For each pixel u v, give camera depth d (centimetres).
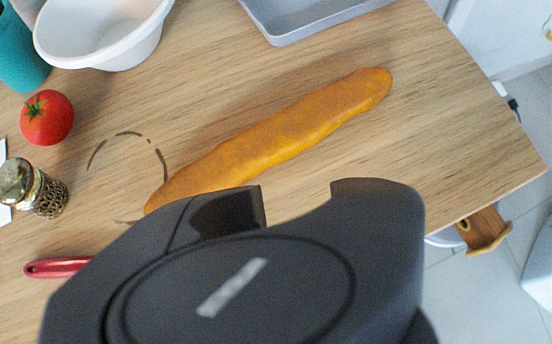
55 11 31.0
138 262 6.5
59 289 5.7
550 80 120.5
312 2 35.5
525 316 91.8
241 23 35.4
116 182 30.0
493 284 96.6
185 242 7.3
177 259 6.5
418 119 29.9
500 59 102.9
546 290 86.4
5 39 27.7
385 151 29.1
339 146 29.6
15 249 28.5
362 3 32.1
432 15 34.3
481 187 27.3
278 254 6.2
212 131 31.0
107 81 34.2
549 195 104.4
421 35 33.3
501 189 27.1
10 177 23.8
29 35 30.9
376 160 28.9
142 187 29.6
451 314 95.0
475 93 30.5
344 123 30.3
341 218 7.4
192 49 34.6
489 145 28.6
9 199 23.4
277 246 6.5
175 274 5.9
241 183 27.3
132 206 29.1
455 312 95.0
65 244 28.3
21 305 26.6
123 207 29.1
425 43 32.9
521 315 92.1
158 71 34.0
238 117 31.3
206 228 10.0
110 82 34.1
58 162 31.3
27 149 32.2
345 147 29.5
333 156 29.3
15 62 30.3
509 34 88.4
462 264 99.8
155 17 27.5
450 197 27.3
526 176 27.3
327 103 28.0
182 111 32.0
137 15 36.5
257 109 31.4
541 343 88.1
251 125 30.9
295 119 27.7
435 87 31.0
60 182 29.5
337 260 5.7
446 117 29.8
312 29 32.6
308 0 35.7
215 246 6.9
